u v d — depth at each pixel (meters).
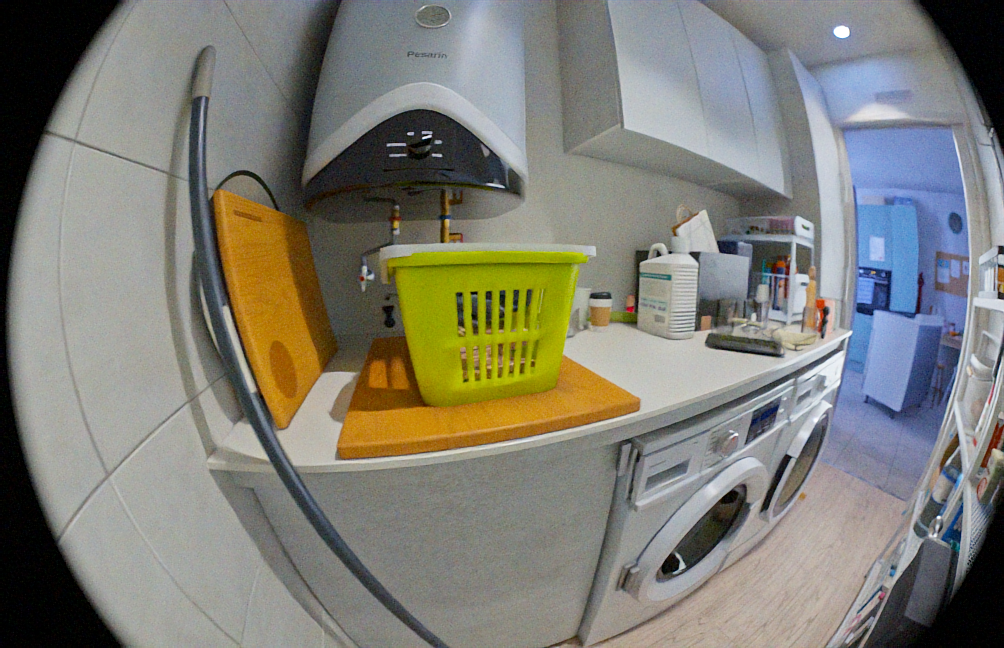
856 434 1.399
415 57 0.398
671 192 1.170
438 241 0.913
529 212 0.989
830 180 0.948
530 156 0.954
